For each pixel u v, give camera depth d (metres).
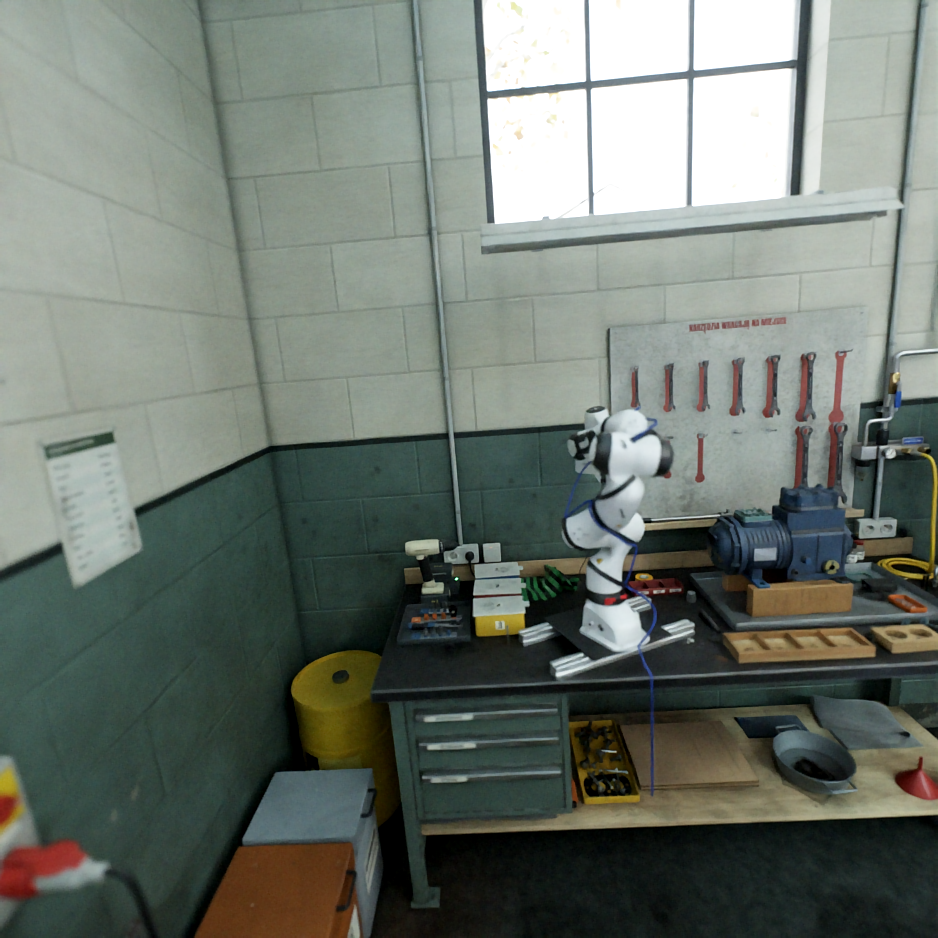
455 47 1.874
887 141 1.904
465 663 1.686
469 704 1.634
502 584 2.032
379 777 2.098
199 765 1.546
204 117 1.847
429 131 1.934
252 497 2.009
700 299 2.035
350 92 1.913
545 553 2.275
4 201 1.037
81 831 1.111
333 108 1.925
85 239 1.245
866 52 1.847
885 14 1.821
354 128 1.938
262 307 2.083
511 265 2.026
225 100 1.929
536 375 2.113
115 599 1.258
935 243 1.972
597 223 1.663
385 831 2.099
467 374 2.119
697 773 1.982
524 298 2.051
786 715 2.275
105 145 1.336
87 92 1.286
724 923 1.680
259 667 1.967
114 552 1.263
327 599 2.349
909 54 1.845
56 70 1.193
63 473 1.129
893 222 1.961
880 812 1.797
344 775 1.848
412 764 1.687
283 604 2.223
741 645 1.646
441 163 1.956
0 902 0.851
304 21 1.869
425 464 2.204
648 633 1.605
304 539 2.290
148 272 1.474
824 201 1.633
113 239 1.341
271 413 2.174
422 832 1.863
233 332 1.950
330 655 2.307
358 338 2.100
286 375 2.138
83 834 1.115
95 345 1.253
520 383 2.121
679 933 1.662
